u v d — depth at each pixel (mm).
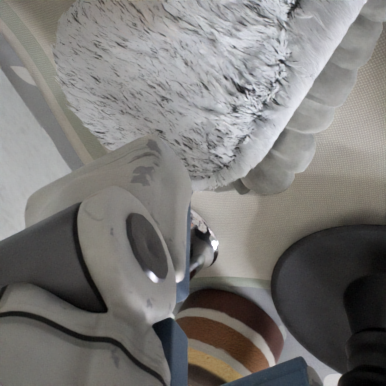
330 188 338
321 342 422
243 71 272
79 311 56
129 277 56
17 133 595
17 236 63
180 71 286
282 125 294
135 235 60
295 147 311
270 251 395
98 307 57
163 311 60
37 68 383
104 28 294
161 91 297
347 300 377
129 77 304
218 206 390
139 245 59
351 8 242
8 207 577
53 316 54
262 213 376
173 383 56
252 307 437
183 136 310
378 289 355
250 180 341
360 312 359
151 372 53
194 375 396
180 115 301
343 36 256
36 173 607
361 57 264
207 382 394
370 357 334
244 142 302
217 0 255
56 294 57
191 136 308
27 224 84
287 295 402
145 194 74
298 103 286
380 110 293
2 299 56
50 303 55
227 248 413
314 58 257
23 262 59
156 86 298
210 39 271
